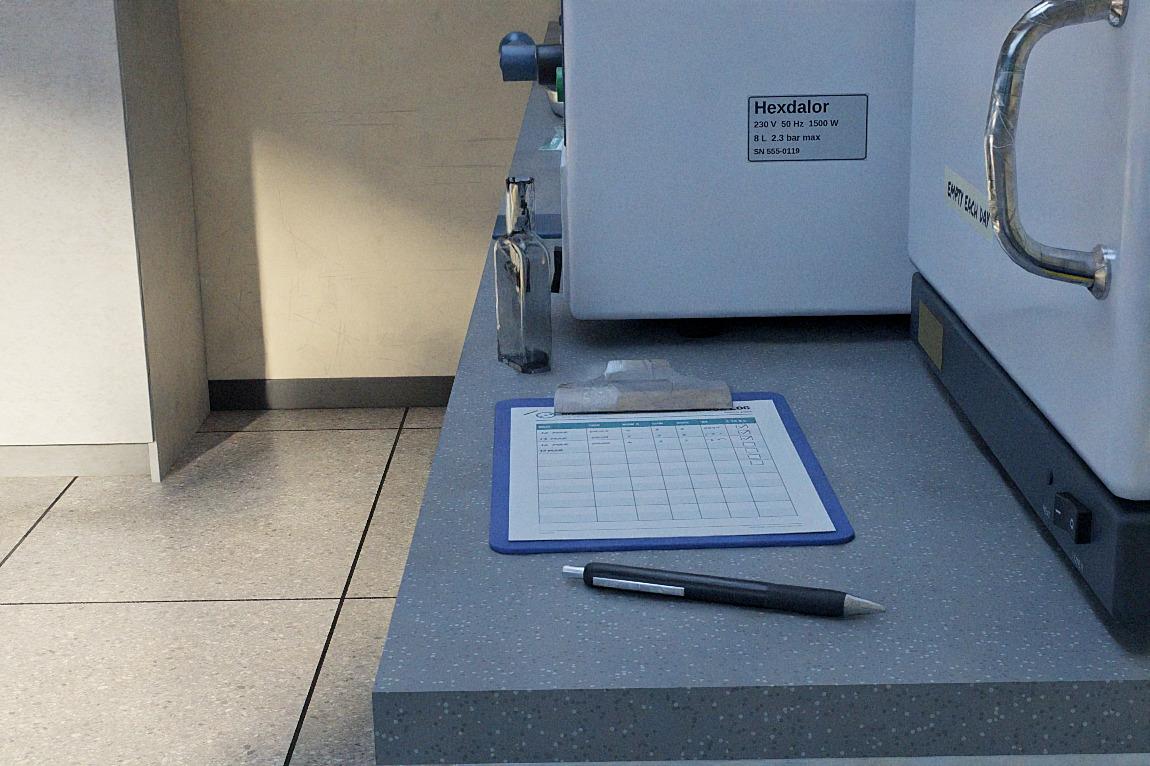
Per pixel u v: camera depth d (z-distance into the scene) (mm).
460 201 4065
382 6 3946
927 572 754
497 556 782
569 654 680
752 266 1112
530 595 738
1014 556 770
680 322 1154
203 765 2486
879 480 871
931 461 898
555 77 1167
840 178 1096
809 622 705
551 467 890
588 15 1070
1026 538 790
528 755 658
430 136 4025
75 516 3497
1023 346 776
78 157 3484
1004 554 772
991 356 872
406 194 4061
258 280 4118
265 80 3992
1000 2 808
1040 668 660
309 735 2568
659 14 1070
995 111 633
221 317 4143
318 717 2623
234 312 4139
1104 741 656
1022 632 692
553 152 1975
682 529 800
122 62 3453
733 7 1068
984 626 698
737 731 655
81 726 2610
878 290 1116
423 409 4171
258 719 2621
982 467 887
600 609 722
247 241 4093
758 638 691
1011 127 634
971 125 874
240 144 4031
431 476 891
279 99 4003
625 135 1090
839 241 1107
